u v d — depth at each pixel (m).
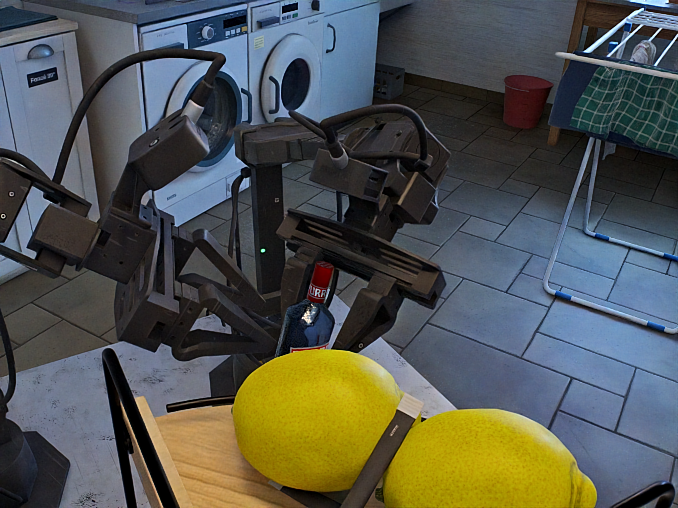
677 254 2.868
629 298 2.551
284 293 0.565
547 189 3.373
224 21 2.662
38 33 2.174
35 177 0.439
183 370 1.132
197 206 2.887
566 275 2.672
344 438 0.316
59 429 1.002
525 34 4.246
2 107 2.147
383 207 0.551
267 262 0.983
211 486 0.355
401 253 0.542
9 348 0.621
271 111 3.048
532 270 2.691
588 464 1.826
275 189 0.944
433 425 0.314
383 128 0.638
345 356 0.343
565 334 2.334
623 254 2.843
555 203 3.238
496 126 4.138
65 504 0.888
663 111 1.573
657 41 3.870
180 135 0.421
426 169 0.564
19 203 0.435
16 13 2.323
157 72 2.440
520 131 4.087
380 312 0.573
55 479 0.912
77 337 2.181
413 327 2.325
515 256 2.780
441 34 4.534
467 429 0.304
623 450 1.876
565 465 0.296
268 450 0.324
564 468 0.294
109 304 2.345
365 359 0.346
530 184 3.414
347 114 0.457
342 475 0.322
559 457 0.297
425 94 4.621
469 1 4.342
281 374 0.333
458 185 3.356
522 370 2.156
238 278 0.538
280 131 0.872
